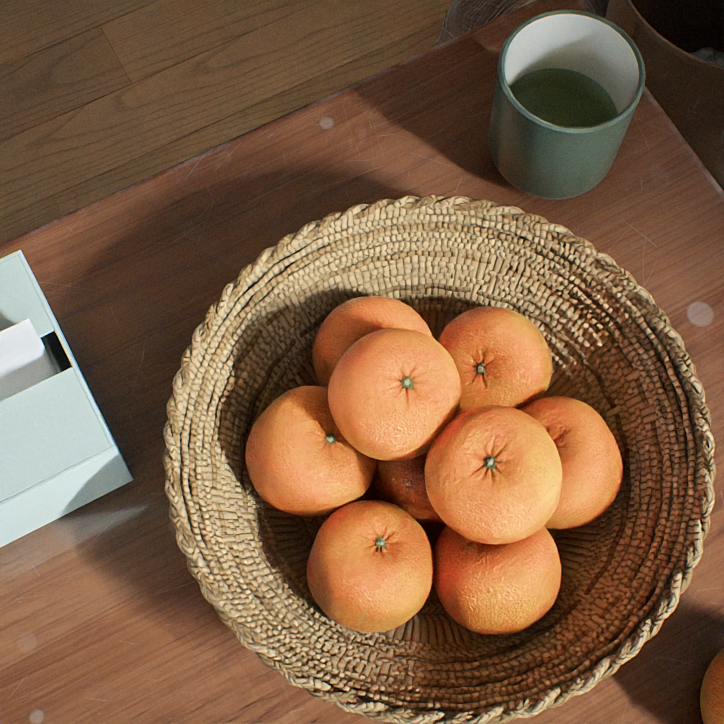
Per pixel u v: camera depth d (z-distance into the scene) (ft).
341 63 3.887
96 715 1.903
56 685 1.920
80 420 1.914
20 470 1.882
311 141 2.304
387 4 3.976
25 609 1.964
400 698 1.739
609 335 2.005
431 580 1.852
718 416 2.102
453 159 2.292
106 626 1.955
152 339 2.146
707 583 1.991
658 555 1.842
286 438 1.850
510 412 1.787
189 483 1.861
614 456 1.895
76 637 1.948
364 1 3.980
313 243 2.000
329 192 2.262
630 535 1.903
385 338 1.818
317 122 2.320
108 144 3.764
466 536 1.797
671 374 1.921
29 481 1.875
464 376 1.963
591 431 1.881
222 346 1.947
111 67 3.872
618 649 1.740
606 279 1.980
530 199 2.261
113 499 2.035
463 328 1.968
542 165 2.096
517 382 1.940
